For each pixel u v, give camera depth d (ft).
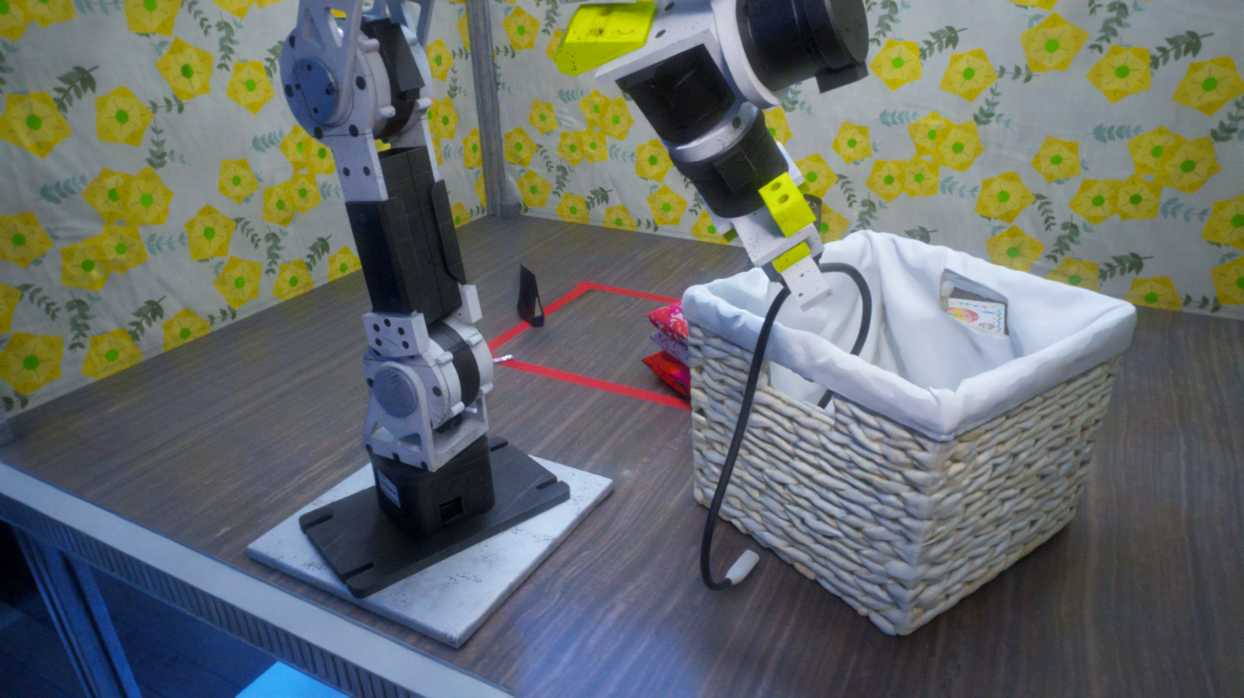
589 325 3.794
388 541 2.327
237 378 3.397
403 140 2.087
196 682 5.408
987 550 2.104
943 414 1.718
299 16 1.808
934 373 2.614
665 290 4.156
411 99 1.909
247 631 2.273
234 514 2.574
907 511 1.896
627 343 3.614
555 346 3.603
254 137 3.814
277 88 3.868
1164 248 3.724
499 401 3.178
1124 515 2.474
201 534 2.489
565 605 2.188
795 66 1.420
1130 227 3.755
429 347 2.098
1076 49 3.581
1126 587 2.203
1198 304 3.749
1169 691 1.898
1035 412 1.973
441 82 4.794
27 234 3.076
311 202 4.165
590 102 4.814
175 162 3.513
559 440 2.918
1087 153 3.718
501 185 5.321
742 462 2.345
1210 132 3.473
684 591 2.225
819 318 2.608
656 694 1.922
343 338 3.725
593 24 1.538
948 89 3.884
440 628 2.071
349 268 4.468
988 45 3.733
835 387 1.922
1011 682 1.931
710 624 2.116
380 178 1.937
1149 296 3.830
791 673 1.969
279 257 4.064
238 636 2.306
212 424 3.070
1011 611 2.134
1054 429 2.120
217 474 2.774
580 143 4.957
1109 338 2.058
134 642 5.735
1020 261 4.038
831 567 2.154
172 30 3.392
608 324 3.799
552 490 2.528
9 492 2.724
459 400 2.190
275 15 3.784
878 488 1.929
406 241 2.011
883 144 4.124
